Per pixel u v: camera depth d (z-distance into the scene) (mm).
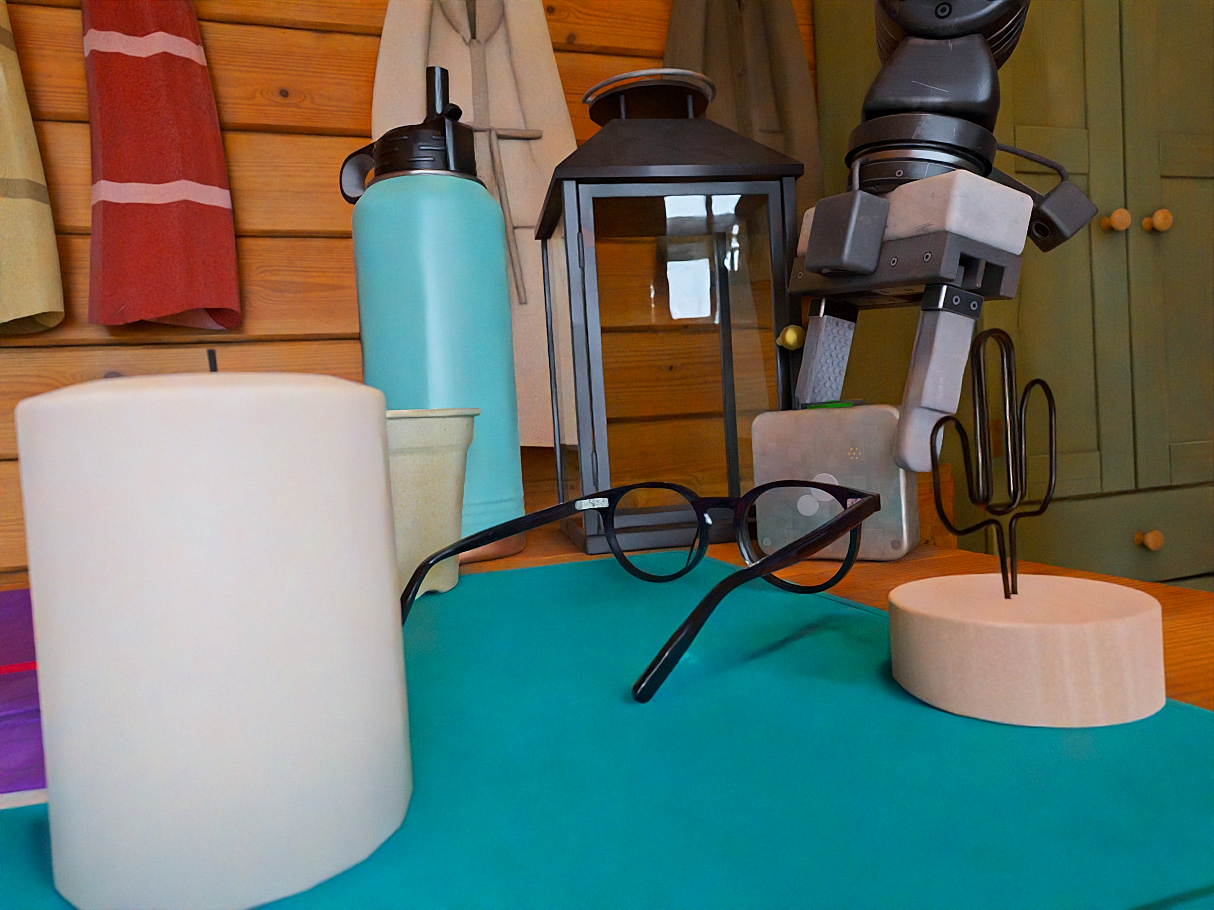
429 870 138
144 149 1191
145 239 1185
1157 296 1322
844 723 191
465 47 1295
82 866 129
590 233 475
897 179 390
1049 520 1265
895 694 208
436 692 234
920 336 381
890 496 392
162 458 124
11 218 1135
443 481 374
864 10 1437
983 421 201
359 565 143
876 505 306
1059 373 1273
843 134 1517
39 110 1220
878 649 248
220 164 1235
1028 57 1246
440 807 161
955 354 377
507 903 127
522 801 161
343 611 139
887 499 393
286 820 131
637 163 475
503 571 433
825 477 404
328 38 1337
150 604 125
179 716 126
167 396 124
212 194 1216
